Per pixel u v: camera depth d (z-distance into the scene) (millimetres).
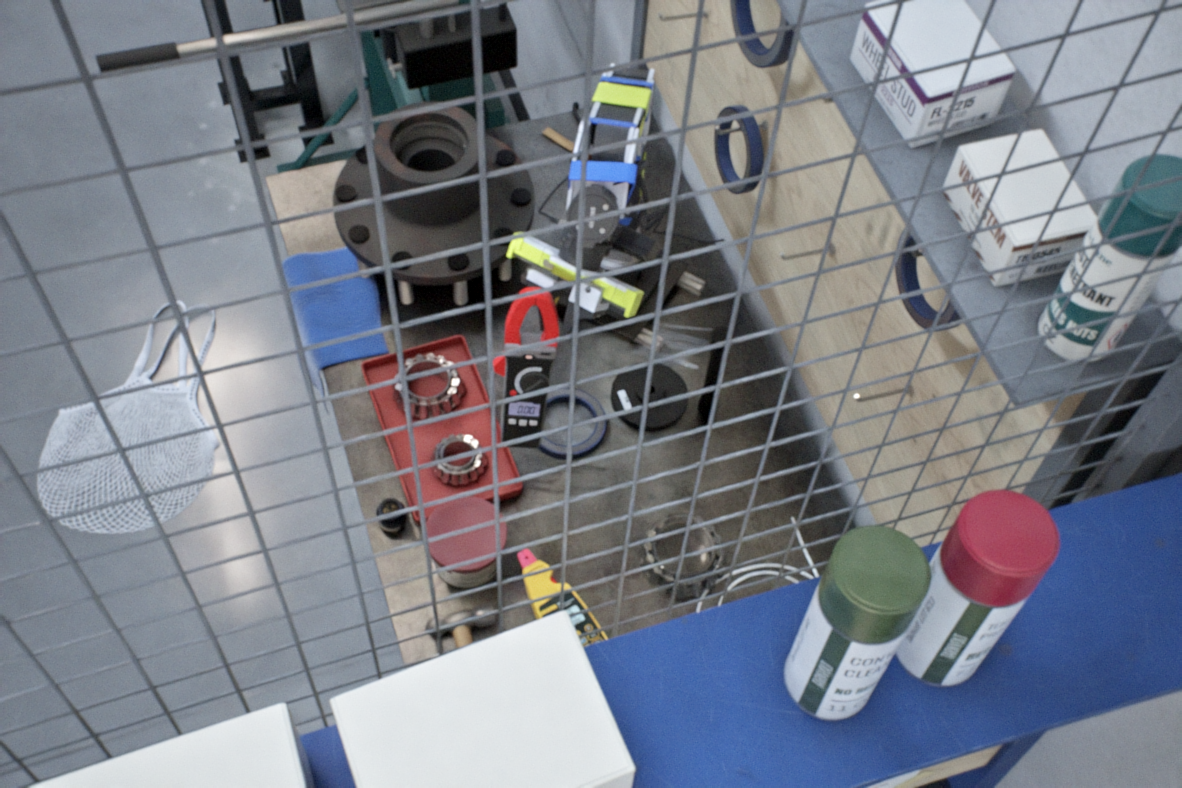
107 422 712
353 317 2238
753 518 2063
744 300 2336
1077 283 930
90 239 3450
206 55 545
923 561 889
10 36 3804
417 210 2157
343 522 876
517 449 2115
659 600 1987
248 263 3427
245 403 3208
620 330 2209
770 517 2065
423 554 2015
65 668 2858
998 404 1497
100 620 2914
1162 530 1129
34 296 3352
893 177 1325
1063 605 1091
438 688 922
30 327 3304
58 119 3655
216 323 3327
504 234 2208
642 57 2381
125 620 2915
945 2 1351
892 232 1632
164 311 3341
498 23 2347
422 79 2366
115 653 2876
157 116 3675
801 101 684
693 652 1059
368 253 2188
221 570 2980
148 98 3708
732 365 2211
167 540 826
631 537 2040
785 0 1452
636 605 1981
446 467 2062
